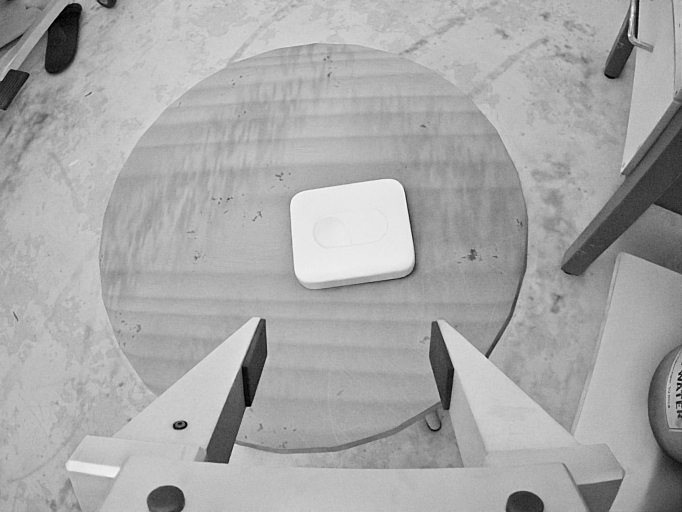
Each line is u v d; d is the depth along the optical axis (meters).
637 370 0.677
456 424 0.133
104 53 1.301
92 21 1.366
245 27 1.254
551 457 0.095
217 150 0.374
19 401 0.969
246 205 0.353
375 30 1.194
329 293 0.323
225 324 0.324
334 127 0.367
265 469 0.079
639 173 0.578
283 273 0.332
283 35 1.225
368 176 0.349
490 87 1.093
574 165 1.000
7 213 1.150
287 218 0.346
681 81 0.455
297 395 0.302
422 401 0.293
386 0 1.228
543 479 0.075
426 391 0.294
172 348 0.323
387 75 0.379
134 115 1.197
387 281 0.321
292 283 0.329
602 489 0.089
